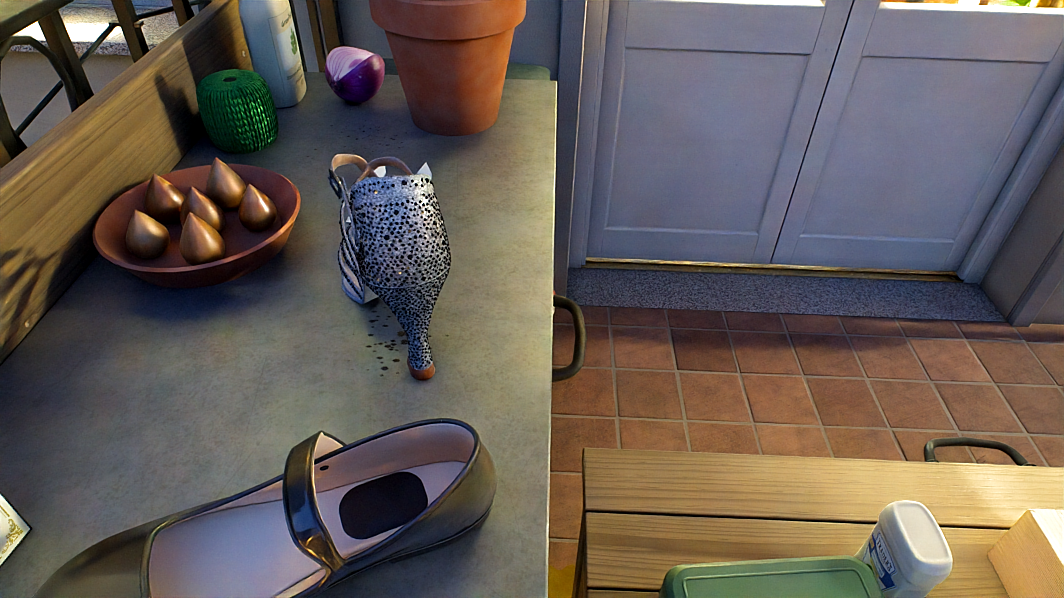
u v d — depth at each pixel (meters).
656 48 1.573
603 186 1.818
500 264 0.594
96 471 0.423
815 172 1.769
